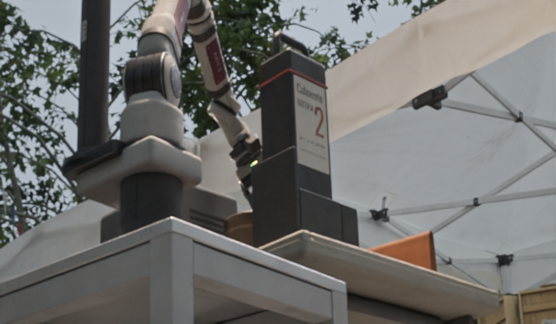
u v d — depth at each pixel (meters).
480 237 6.718
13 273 6.117
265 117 1.808
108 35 1.594
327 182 1.783
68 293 1.259
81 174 1.512
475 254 6.813
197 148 4.994
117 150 1.451
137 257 1.187
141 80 1.502
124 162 1.450
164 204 1.434
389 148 5.607
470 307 1.905
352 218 1.789
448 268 6.510
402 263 1.748
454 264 6.465
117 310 1.455
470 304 1.891
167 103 1.486
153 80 1.497
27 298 1.314
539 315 5.398
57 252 5.714
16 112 19.578
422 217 6.284
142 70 1.506
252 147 1.864
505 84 5.627
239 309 1.485
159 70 1.497
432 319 1.925
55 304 1.271
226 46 14.354
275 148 1.770
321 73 1.853
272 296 1.294
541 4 3.546
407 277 1.747
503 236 6.824
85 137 1.520
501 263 6.963
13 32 16.442
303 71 1.813
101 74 1.559
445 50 3.872
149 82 1.499
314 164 1.768
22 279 1.327
